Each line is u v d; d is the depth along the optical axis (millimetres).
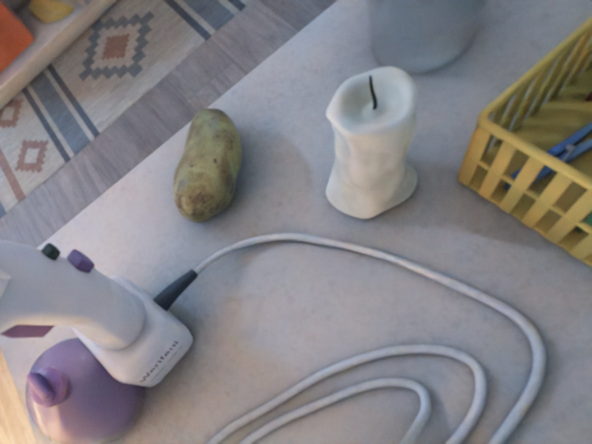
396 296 328
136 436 385
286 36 1440
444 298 315
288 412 335
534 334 284
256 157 408
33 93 1896
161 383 388
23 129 1861
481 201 321
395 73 258
